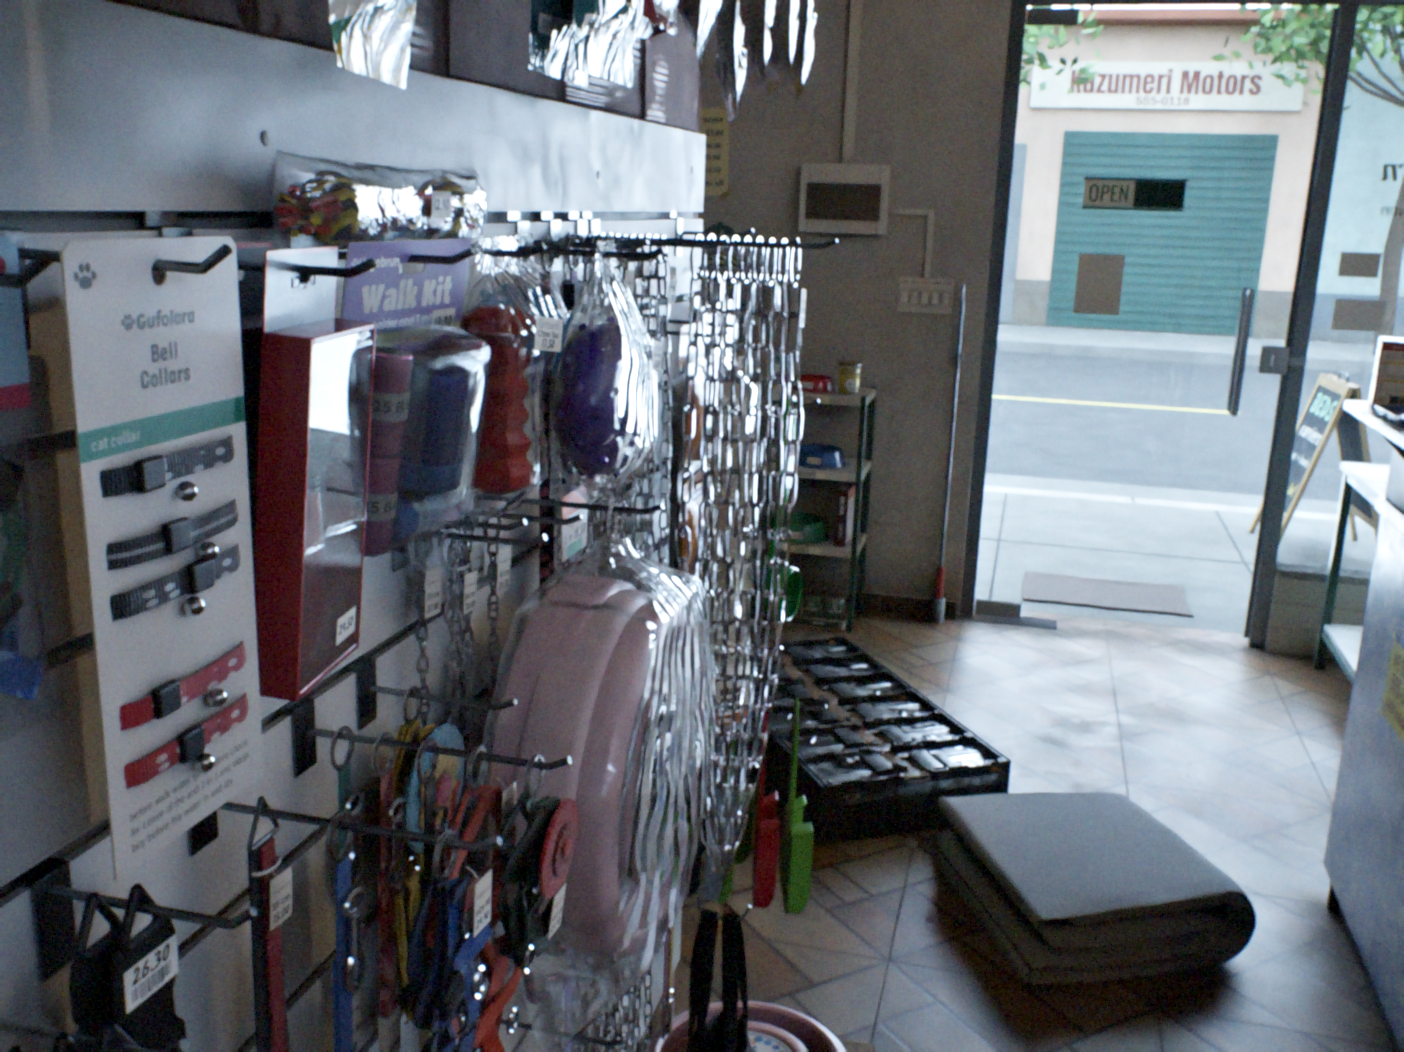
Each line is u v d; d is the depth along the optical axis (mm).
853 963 2528
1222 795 3316
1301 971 2551
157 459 530
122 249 507
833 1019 2352
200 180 673
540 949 822
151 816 560
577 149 1200
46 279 576
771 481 1287
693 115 1719
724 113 4458
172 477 545
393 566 919
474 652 1077
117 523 520
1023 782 3354
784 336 1245
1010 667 4195
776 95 4400
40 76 561
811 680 3646
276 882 721
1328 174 4072
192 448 556
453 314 814
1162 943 2520
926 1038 2307
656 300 1223
